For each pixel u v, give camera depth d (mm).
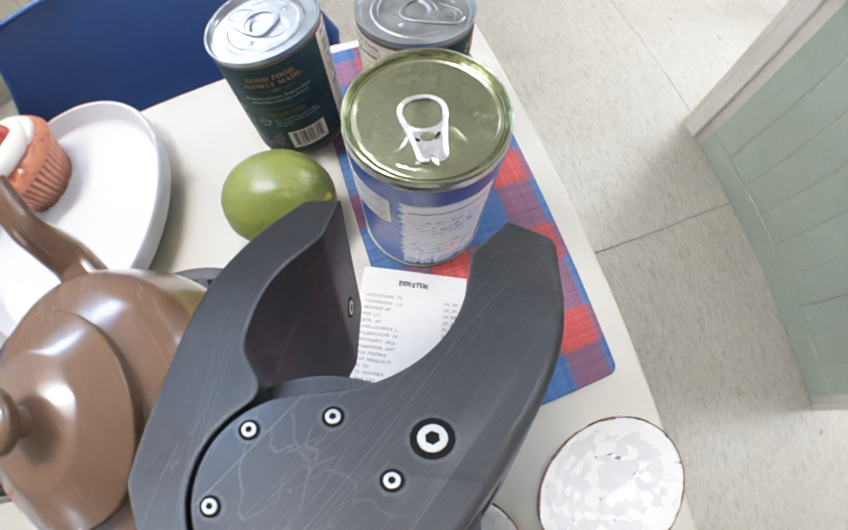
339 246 142
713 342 1016
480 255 114
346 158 286
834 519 851
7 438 75
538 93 1221
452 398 78
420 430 73
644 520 201
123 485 98
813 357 939
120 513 101
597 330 259
